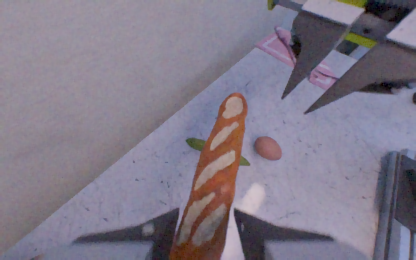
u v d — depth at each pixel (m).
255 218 0.085
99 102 0.366
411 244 0.256
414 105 0.481
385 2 0.087
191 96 0.716
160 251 0.063
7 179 0.314
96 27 0.269
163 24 0.367
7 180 0.315
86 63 0.293
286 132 0.409
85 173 0.485
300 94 0.490
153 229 0.067
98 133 0.424
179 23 0.402
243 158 0.338
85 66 0.295
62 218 0.287
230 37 0.652
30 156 0.321
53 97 0.286
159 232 0.063
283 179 0.341
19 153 0.301
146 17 0.326
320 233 0.064
